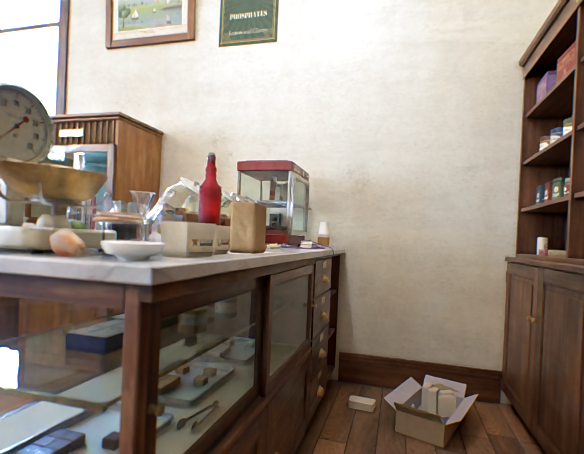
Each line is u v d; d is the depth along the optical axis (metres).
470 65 2.424
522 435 1.974
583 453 1.313
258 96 2.794
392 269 2.541
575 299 1.427
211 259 0.792
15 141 0.866
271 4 2.767
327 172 2.658
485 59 2.402
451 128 2.451
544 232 2.277
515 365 2.101
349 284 2.614
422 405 2.196
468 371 2.401
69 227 0.837
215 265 0.772
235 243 1.143
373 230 2.575
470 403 1.987
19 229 0.712
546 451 1.626
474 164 2.415
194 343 1.705
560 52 2.105
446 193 2.457
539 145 2.286
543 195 2.164
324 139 2.665
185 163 2.946
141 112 3.051
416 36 2.510
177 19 2.949
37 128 0.917
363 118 2.596
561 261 1.669
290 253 1.308
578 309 1.400
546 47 1.948
